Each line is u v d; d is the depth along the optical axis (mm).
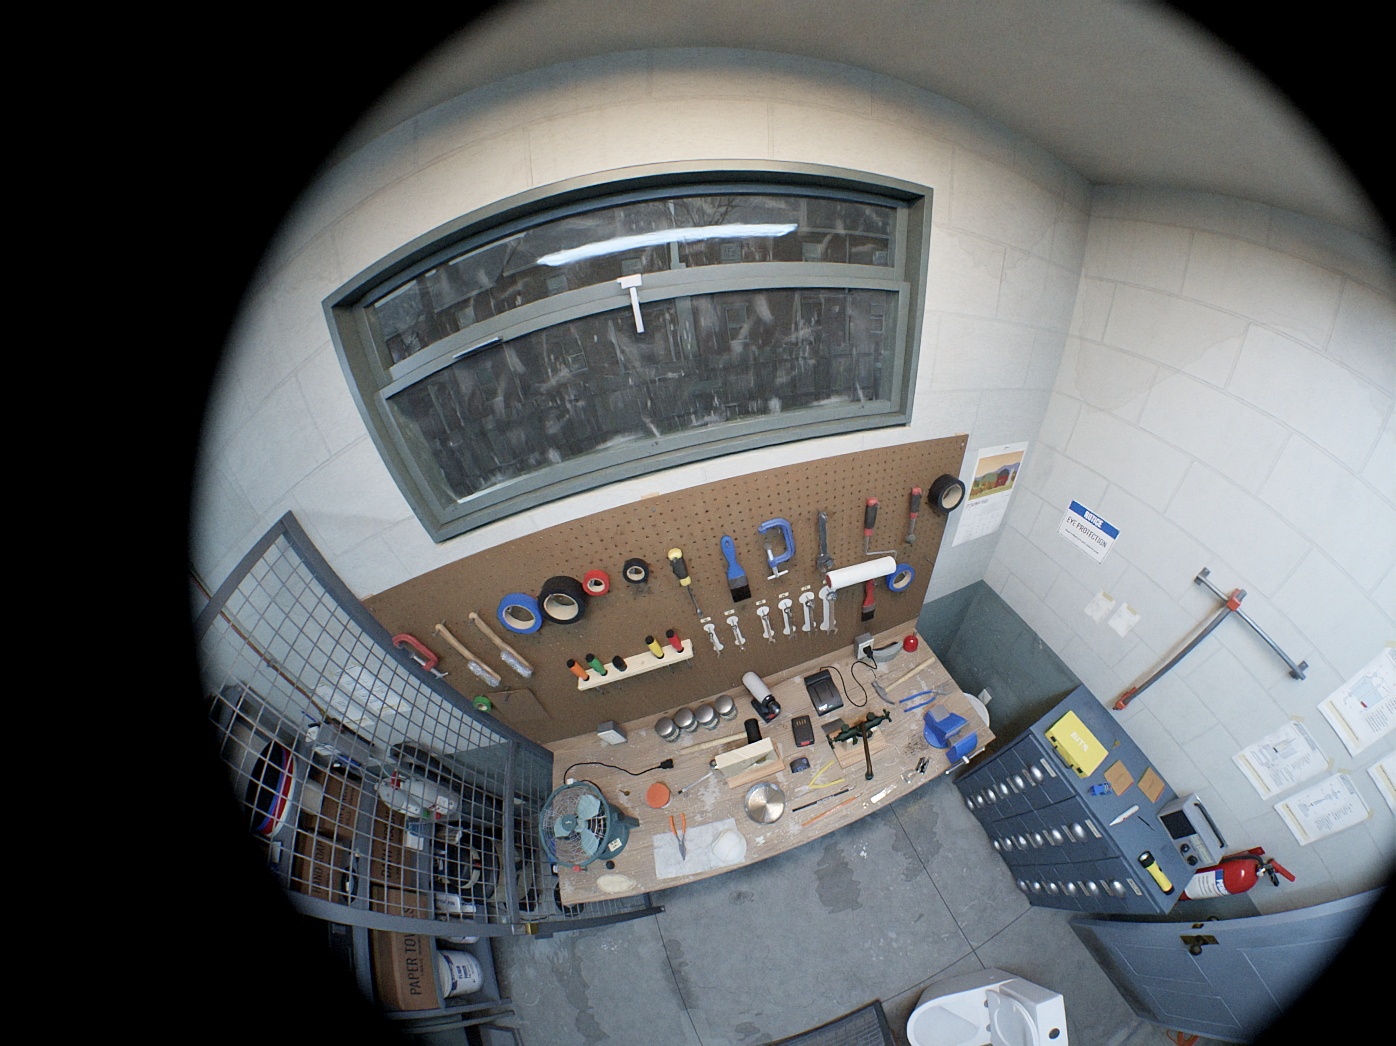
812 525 892
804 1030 710
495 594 587
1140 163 308
